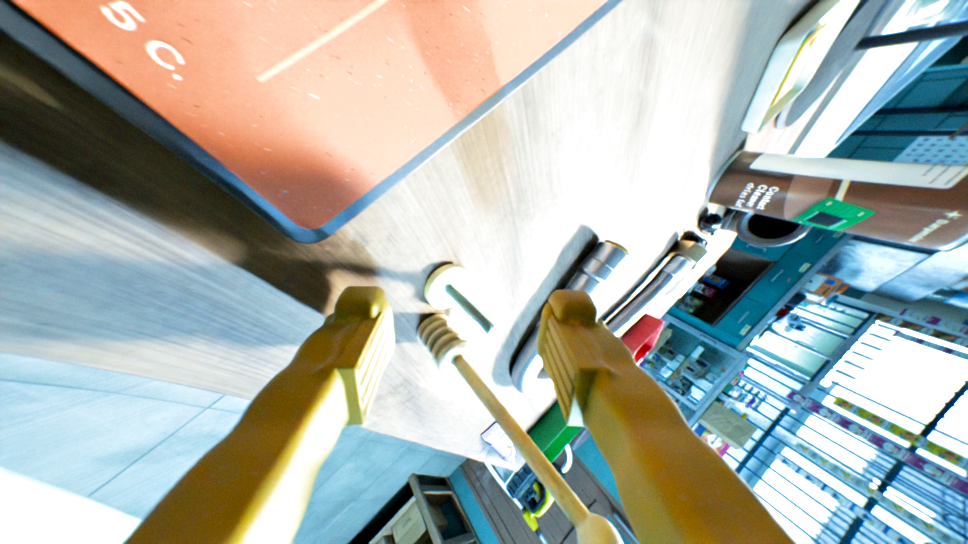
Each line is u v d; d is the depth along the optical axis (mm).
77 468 775
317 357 77
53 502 130
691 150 234
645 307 331
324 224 83
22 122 56
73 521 135
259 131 65
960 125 1931
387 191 91
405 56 74
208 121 60
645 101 163
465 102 89
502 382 248
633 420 61
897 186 233
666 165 221
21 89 55
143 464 860
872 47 300
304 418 59
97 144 61
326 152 74
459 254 136
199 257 78
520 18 87
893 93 638
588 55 122
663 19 138
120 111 55
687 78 176
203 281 81
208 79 57
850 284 2338
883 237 248
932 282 2049
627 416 62
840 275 2340
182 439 885
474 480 2400
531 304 206
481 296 164
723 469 51
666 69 159
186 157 62
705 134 234
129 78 53
